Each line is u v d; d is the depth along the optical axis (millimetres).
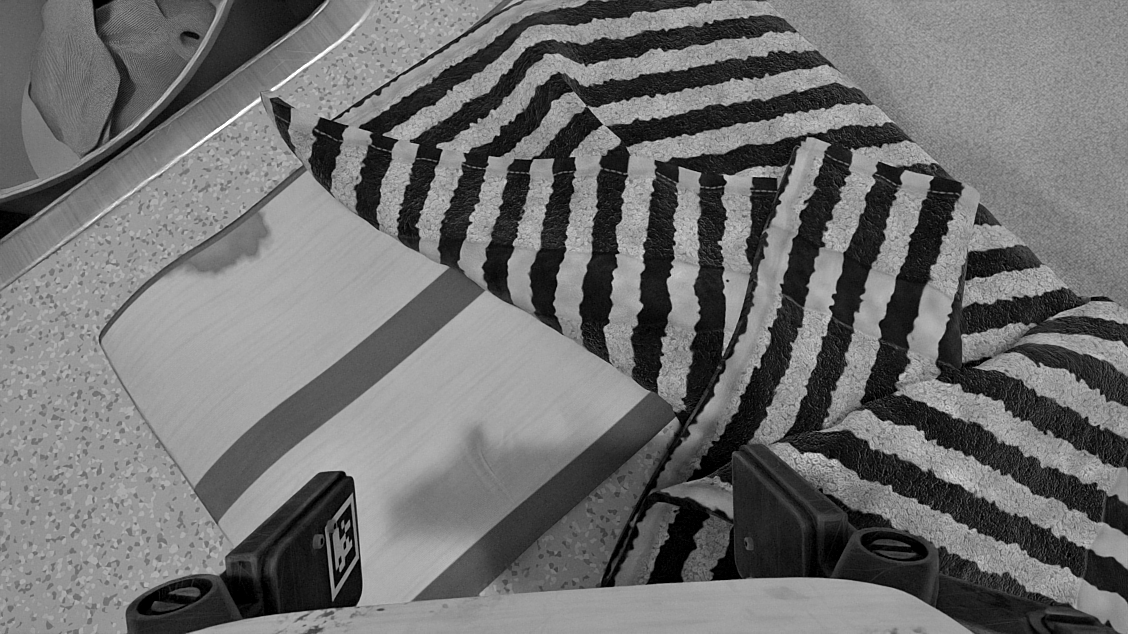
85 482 266
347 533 122
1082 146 1174
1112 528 218
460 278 267
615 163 249
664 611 62
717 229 248
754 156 262
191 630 75
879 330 235
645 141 268
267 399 257
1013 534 214
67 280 288
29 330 284
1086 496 220
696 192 253
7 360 282
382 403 258
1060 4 1241
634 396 248
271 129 297
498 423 251
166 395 261
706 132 266
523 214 257
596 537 245
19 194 320
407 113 282
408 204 262
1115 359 221
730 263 242
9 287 290
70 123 403
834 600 63
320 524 109
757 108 267
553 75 260
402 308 266
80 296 286
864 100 270
